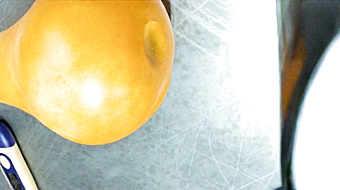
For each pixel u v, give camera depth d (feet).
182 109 0.709
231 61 0.645
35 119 0.792
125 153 0.786
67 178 0.858
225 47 0.635
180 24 0.631
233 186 0.774
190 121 0.718
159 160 0.777
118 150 0.785
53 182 0.875
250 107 0.680
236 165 0.747
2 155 0.813
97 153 0.801
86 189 0.862
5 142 0.798
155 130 0.743
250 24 0.608
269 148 0.714
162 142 0.754
